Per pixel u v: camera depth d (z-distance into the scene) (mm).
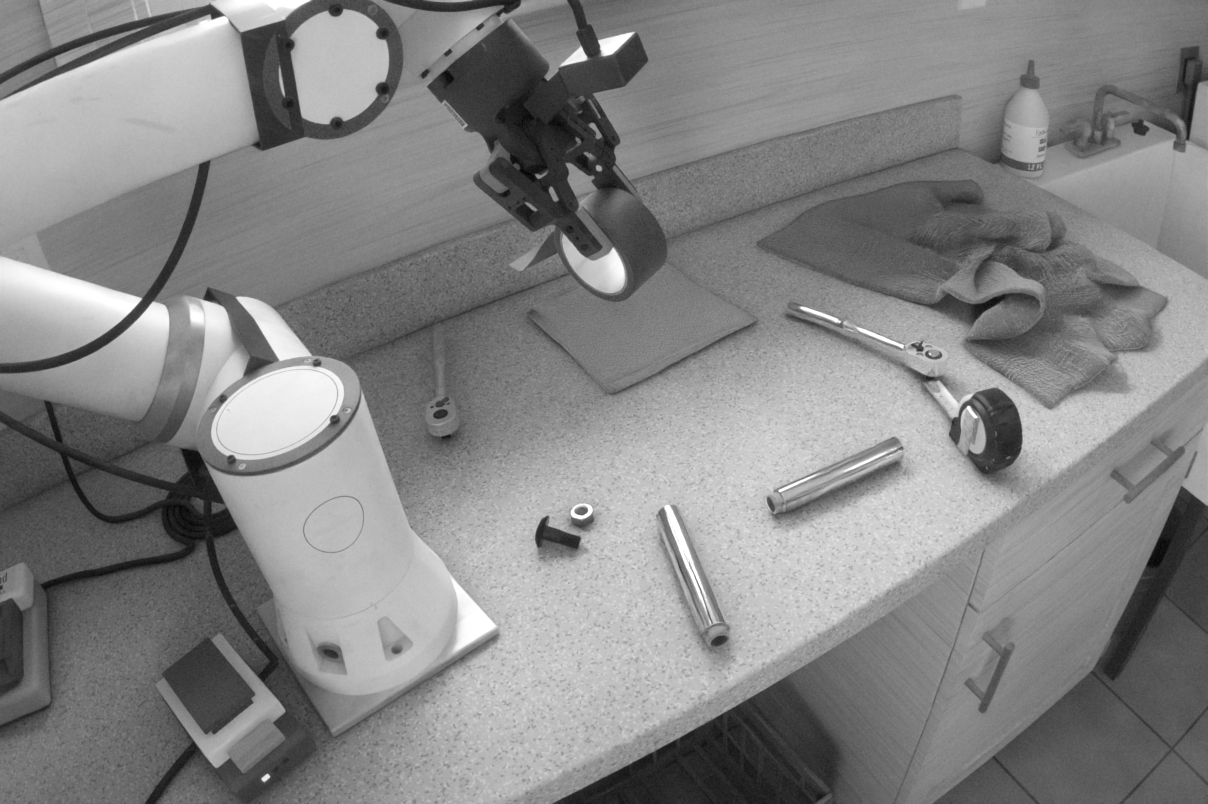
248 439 504
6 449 780
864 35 1099
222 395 540
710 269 1035
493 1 512
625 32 934
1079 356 807
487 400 877
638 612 654
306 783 552
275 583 556
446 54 518
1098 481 857
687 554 666
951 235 1002
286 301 907
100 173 355
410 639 600
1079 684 1490
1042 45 1288
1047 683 1265
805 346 897
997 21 1206
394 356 957
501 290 1020
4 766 549
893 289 957
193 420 575
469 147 922
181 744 577
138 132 357
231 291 865
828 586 654
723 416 823
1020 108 1234
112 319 525
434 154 905
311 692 604
